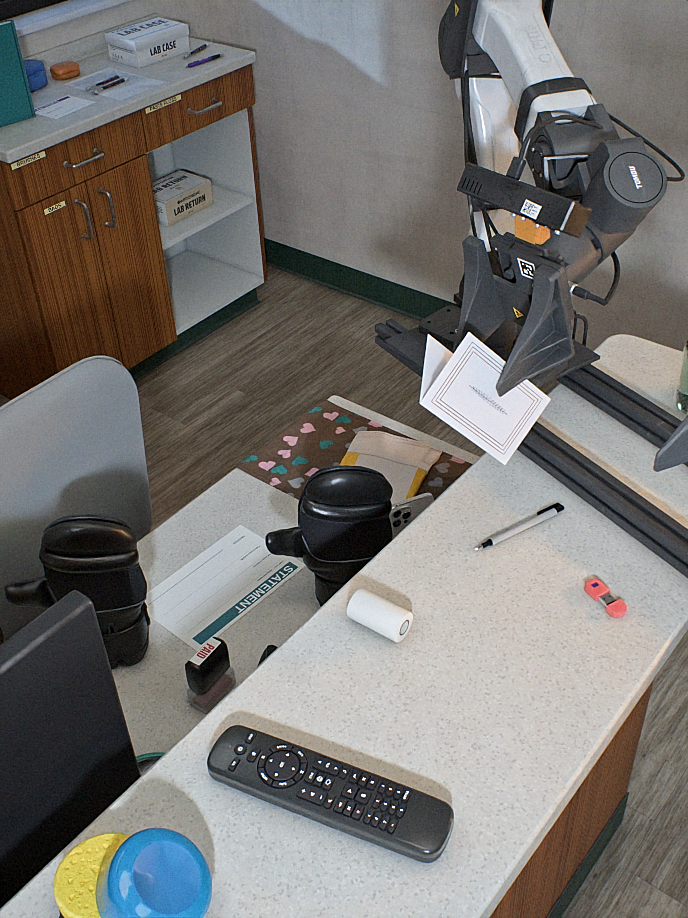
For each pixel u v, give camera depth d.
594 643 0.972
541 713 0.912
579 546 1.076
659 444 1.192
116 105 2.688
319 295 3.605
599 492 1.101
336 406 1.816
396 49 2.959
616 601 1.002
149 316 3.085
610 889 1.871
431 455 1.678
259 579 1.489
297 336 3.399
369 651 0.976
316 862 0.810
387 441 1.700
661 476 1.159
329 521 1.306
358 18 2.987
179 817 0.845
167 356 3.326
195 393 3.163
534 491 1.147
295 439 1.746
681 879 1.880
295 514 1.598
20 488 1.409
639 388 1.293
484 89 1.130
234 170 3.293
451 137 2.998
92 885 0.764
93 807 1.002
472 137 1.120
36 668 0.860
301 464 1.692
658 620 0.992
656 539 1.050
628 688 0.930
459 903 0.779
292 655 0.976
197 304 3.355
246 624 1.423
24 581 1.268
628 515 1.074
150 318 3.091
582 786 1.568
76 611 0.876
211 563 1.518
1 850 0.914
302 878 0.800
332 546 1.333
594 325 3.024
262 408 3.087
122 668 1.370
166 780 0.873
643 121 2.602
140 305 3.038
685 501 1.124
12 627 1.536
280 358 3.299
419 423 2.998
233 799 0.857
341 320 3.467
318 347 3.341
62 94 2.771
